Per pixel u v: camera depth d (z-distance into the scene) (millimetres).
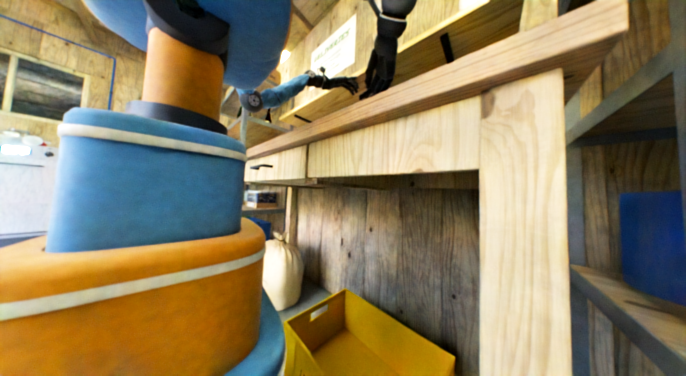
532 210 162
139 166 189
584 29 135
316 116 1307
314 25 1550
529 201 164
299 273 957
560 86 156
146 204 192
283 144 477
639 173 418
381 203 906
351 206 1048
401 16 321
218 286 204
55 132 1620
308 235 1331
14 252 157
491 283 178
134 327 160
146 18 267
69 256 154
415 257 767
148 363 166
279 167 542
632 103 306
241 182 273
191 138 218
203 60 265
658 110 324
